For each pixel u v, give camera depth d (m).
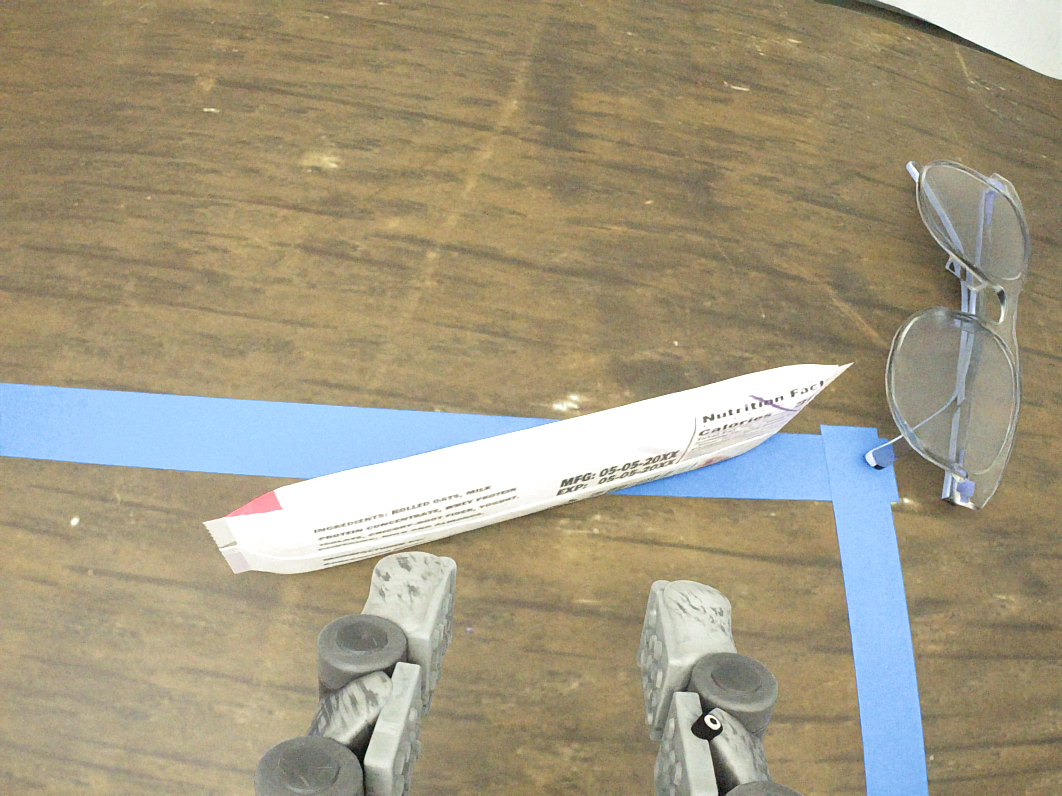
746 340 0.243
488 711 0.184
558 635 0.195
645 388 0.229
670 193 0.262
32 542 0.177
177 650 0.175
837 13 0.333
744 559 0.213
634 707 0.191
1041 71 0.358
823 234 0.269
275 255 0.224
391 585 0.127
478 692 0.186
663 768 0.111
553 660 0.192
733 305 0.248
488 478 0.165
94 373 0.199
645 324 0.238
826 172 0.283
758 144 0.282
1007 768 0.201
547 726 0.185
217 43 0.254
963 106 0.325
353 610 0.188
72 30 0.246
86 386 0.197
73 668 0.168
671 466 0.194
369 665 0.109
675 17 0.305
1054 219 0.306
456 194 0.245
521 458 0.167
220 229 0.224
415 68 0.265
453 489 0.163
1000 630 0.219
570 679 0.191
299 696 0.177
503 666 0.189
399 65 0.264
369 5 0.275
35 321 0.201
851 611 0.212
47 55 0.240
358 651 0.110
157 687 0.171
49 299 0.204
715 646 0.121
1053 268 0.292
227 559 0.173
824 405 0.239
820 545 0.219
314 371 0.212
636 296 0.242
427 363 0.219
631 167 0.264
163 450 0.194
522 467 0.167
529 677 0.189
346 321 0.220
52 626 0.171
